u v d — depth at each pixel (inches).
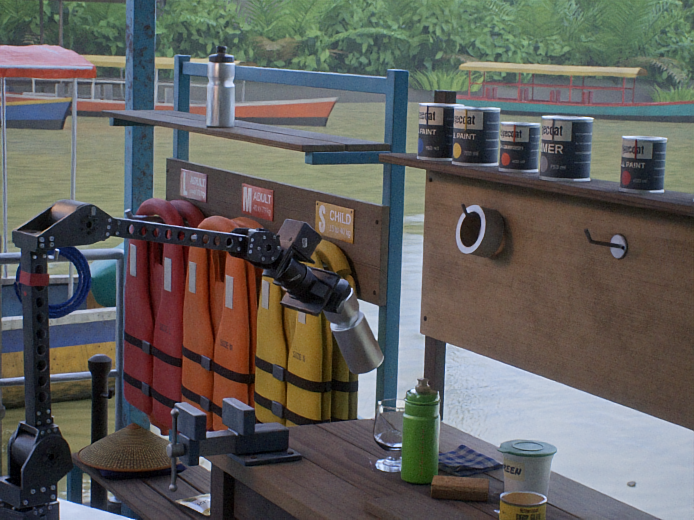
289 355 147.18
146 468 176.04
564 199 118.18
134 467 176.00
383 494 115.87
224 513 129.03
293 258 112.63
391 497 112.49
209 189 176.14
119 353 212.15
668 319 108.03
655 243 108.92
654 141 104.74
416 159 128.23
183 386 170.60
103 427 201.03
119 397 213.04
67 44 1830.32
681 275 106.62
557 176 112.36
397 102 140.35
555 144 112.16
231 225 160.00
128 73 204.59
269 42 1951.70
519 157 118.46
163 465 177.44
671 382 108.03
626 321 112.16
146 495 170.86
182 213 177.51
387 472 121.74
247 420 122.14
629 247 111.50
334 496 115.00
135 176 205.22
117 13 1837.83
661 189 105.74
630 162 105.35
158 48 1866.39
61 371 355.70
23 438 100.78
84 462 177.87
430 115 127.34
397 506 110.38
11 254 202.89
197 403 167.87
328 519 109.79
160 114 177.53
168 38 1914.38
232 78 156.21
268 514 123.21
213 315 166.23
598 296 114.95
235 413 123.29
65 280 404.41
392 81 140.16
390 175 141.21
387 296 142.80
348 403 145.89
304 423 144.55
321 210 151.43
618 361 113.17
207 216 176.98
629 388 112.18
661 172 105.46
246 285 158.28
